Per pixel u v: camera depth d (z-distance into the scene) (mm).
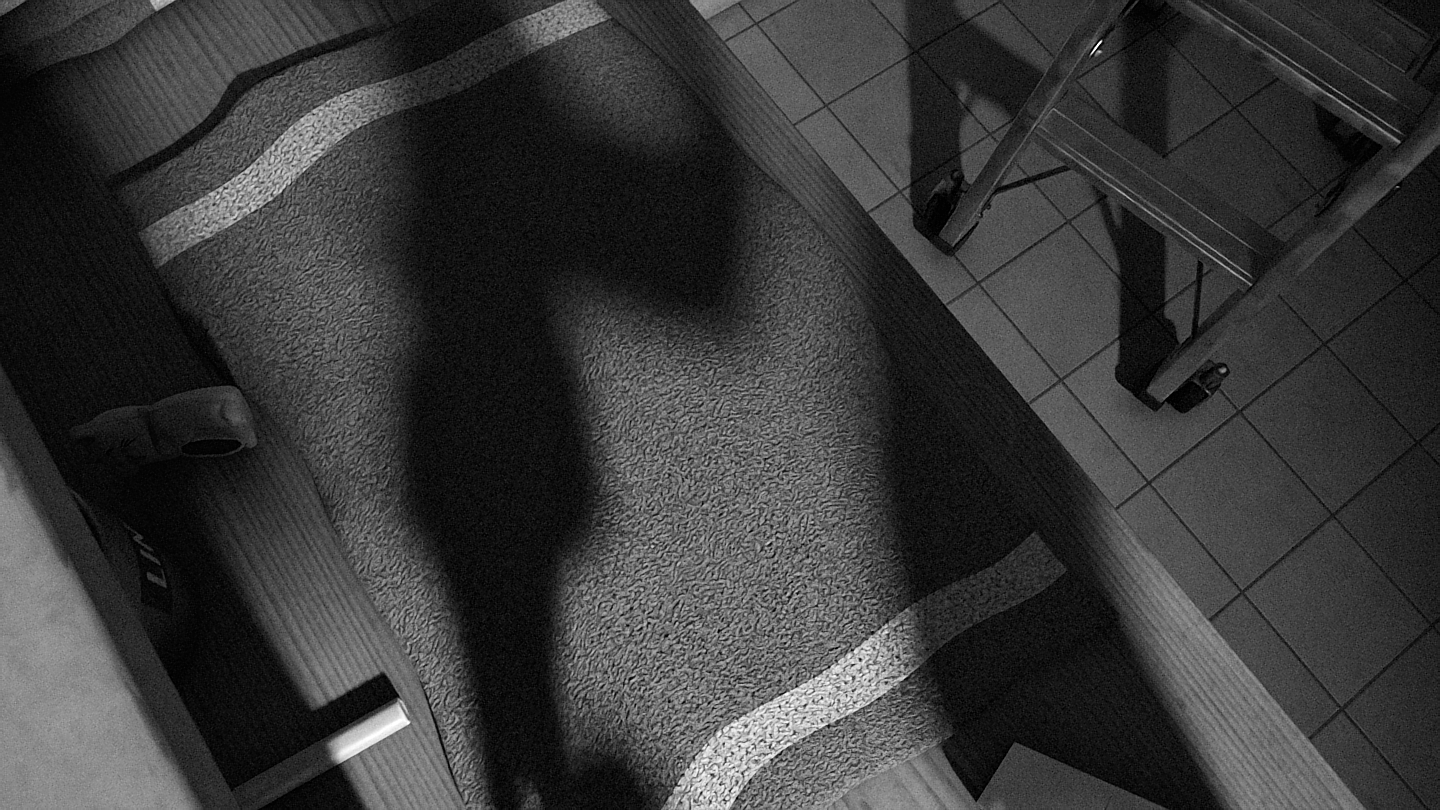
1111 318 1728
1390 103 1254
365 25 766
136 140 723
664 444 665
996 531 654
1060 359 1697
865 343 694
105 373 665
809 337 696
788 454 668
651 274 706
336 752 583
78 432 591
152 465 647
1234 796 616
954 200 1696
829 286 707
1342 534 1623
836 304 703
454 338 681
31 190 706
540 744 600
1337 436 1679
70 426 652
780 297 705
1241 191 1827
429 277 696
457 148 730
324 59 746
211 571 627
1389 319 1757
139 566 536
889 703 617
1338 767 1502
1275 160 1854
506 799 587
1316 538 1618
